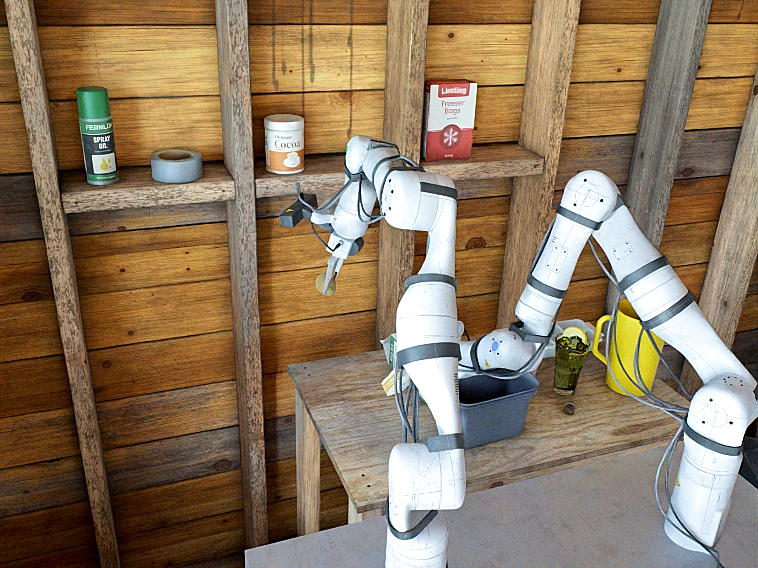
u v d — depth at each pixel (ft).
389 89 5.988
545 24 6.128
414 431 3.630
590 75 6.753
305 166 5.864
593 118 6.963
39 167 4.936
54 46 5.107
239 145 5.360
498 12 6.180
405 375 5.301
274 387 6.931
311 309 6.725
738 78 7.388
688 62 6.484
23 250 5.598
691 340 4.137
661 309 4.099
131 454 6.673
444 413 3.433
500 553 4.277
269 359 6.782
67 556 6.880
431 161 6.128
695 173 7.703
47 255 5.677
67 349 5.532
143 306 6.133
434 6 5.961
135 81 5.387
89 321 6.019
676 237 7.992
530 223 6.721
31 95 4.741
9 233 5.510
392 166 4.065
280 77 5.752
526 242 6.826
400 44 5.669
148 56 5.349
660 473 4.979
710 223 8.089
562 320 7.185
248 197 5.548
